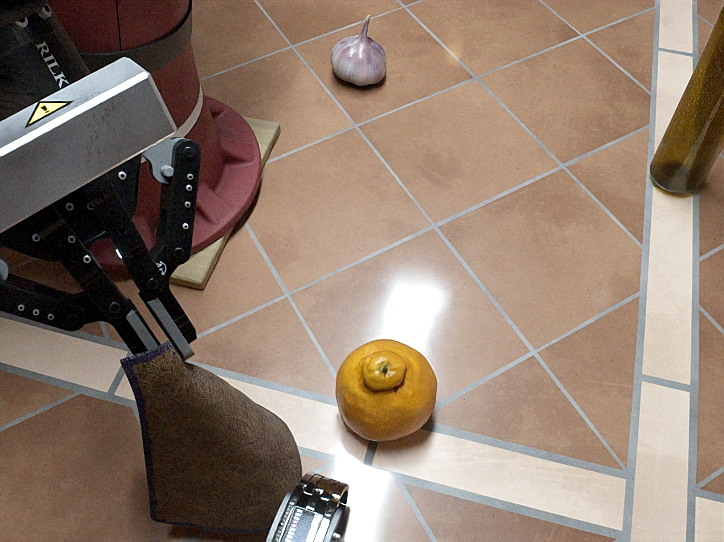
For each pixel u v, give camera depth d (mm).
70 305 308
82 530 455
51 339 538
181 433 358
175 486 396
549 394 507
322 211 608
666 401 502
